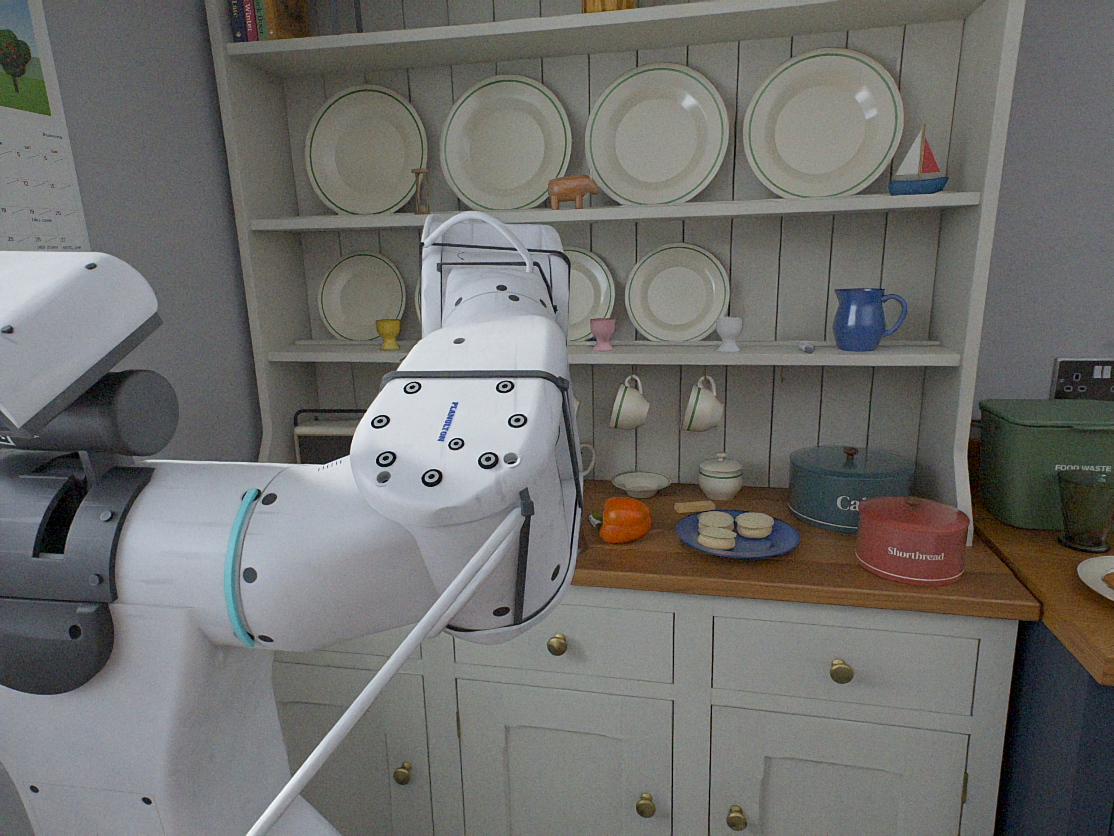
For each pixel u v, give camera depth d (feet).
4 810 3.262
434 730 4.241
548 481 1.212
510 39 4.106
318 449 4.882
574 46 4.282
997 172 3.646
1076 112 4.143
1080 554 3.706
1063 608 3.183
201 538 1.173
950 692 3.557
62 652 1.220
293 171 5.039
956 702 3.563
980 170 3.732
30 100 3.265
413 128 4.703
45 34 3.338
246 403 4.833
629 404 4.317
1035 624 3.390
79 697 1.296
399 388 1.266
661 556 3.849
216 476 1.258
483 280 1.644
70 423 1.210
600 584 3.712
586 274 4.747
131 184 3.851
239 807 1.538
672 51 4.369
